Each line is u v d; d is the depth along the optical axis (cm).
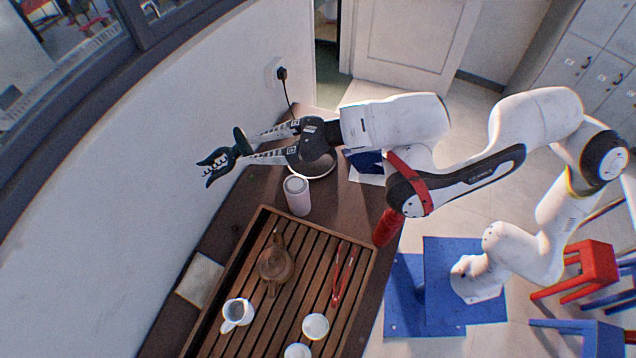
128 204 45.9
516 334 101.8
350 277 65.7
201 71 55.1
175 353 53.6
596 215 87.9
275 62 81.7
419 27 159.1
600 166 30.0
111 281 44.3
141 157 46.4
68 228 32.9
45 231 28.6
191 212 68.5
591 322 67.7
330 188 82.1
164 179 54.8
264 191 81.8
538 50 144.8
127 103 39.9
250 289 60.2
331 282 61.3
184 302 61.7
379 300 62.7
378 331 110.1
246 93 76.7
